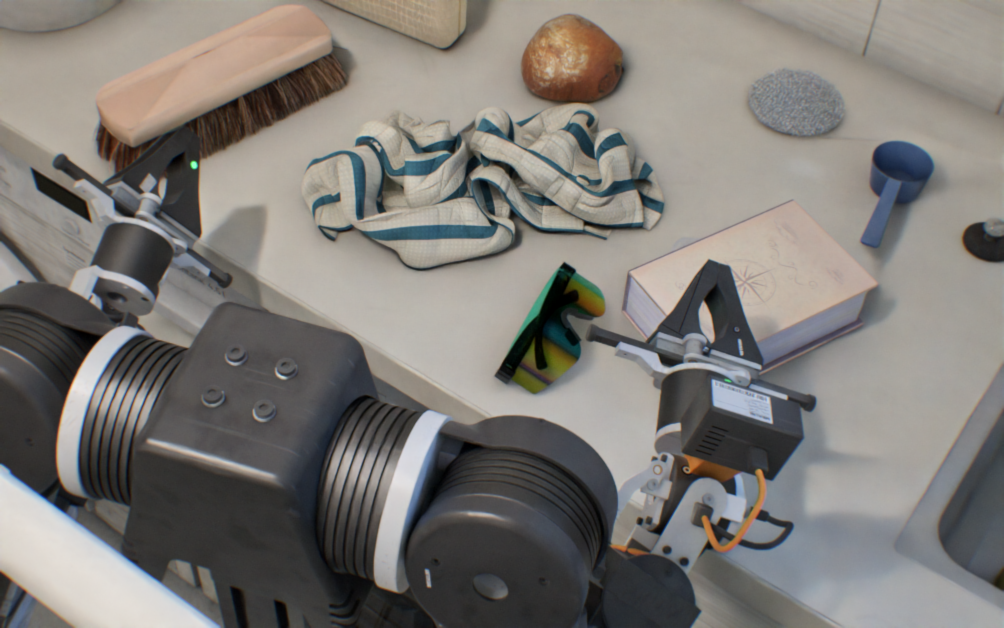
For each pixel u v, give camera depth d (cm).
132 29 145.5
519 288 123.5
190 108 128.6
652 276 117.6
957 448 113.4
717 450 89.5
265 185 130.9
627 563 89.4
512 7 150.2
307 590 79.0
